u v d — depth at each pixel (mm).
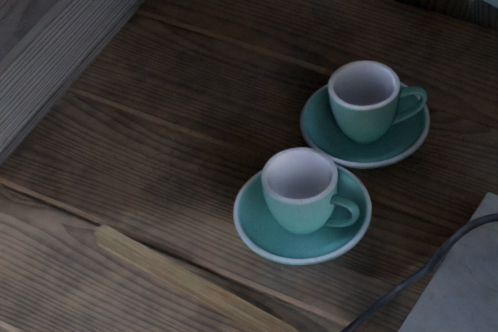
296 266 971
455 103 1083
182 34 1185
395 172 1031
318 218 953
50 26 1084
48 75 1105
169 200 1034
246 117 1095
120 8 1185
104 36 1176
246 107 1104
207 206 1025
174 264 961
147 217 1023
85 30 1139
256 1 1211
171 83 1137
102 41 1173
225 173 1050
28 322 956
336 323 935
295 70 1133
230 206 1022
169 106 1115
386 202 1010
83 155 1082
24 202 1047
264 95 1113
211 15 1202
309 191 995
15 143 1090
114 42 1186
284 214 948
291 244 977
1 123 1061
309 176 988
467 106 1079
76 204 1041
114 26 1186
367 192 990
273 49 1158
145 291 967
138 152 1078
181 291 963
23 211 1040
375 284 951
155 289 967
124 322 947
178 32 1188
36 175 1070
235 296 933
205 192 1036
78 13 1119
